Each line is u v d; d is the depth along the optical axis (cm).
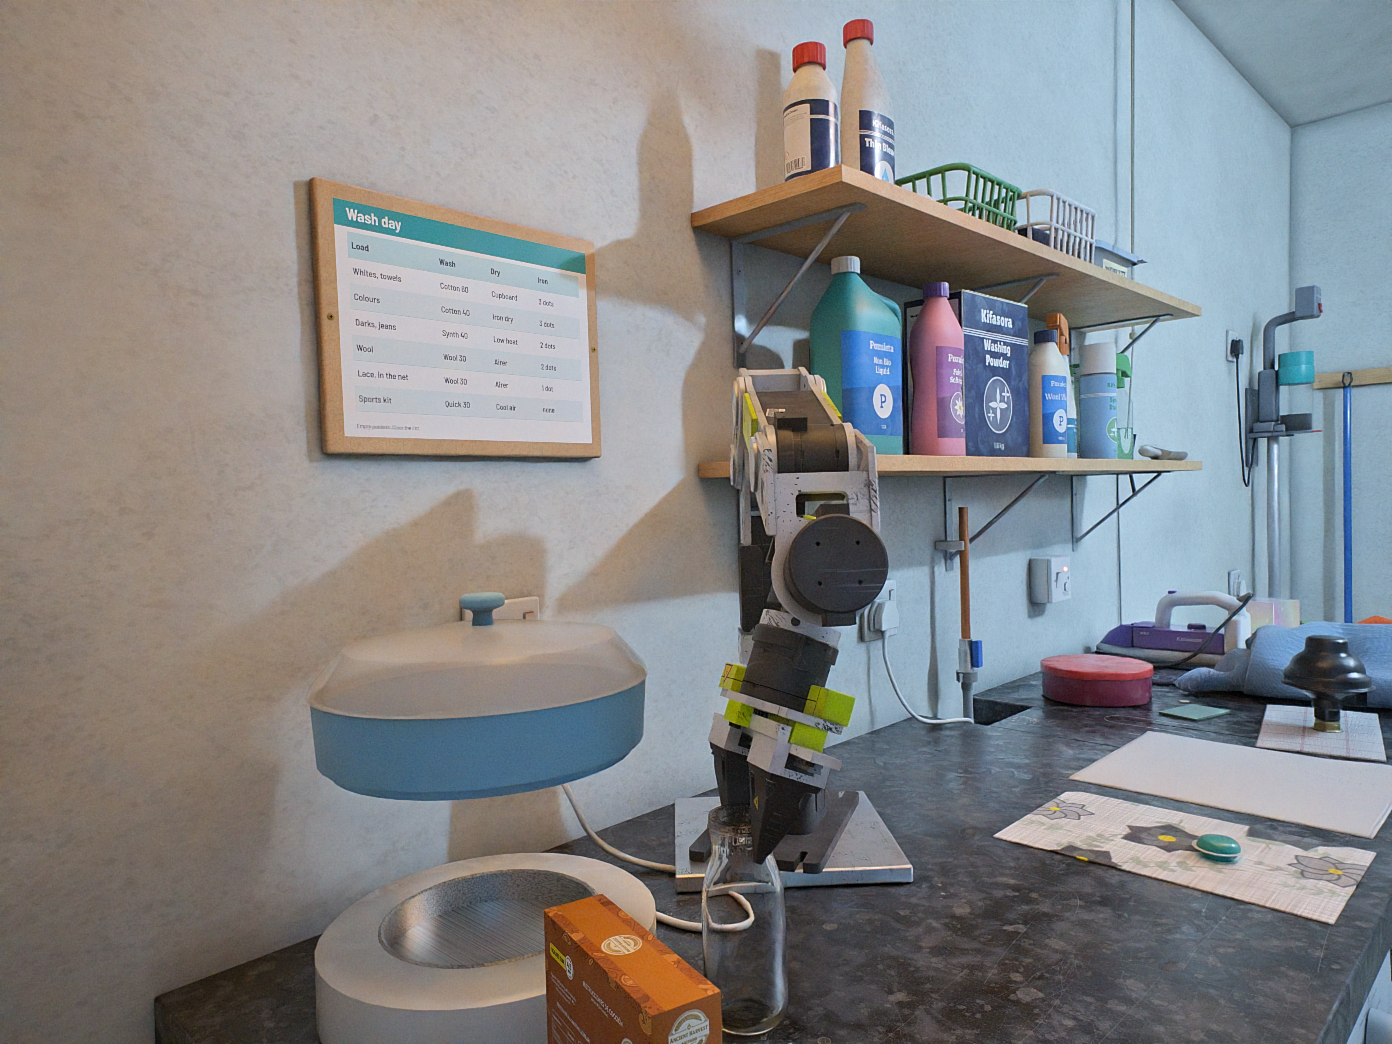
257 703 75.6
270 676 76.4
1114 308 171.9
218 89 73.6
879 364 112.8
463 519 89.2
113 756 68.5
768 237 116.7
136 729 69.5
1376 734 131.0
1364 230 309.5
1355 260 311.4
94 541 67.6
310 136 78.7
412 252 84.0
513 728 56.5
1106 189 205.7
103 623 68.0
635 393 105.2
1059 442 143.4
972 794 109.7
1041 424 142.5
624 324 104.0
